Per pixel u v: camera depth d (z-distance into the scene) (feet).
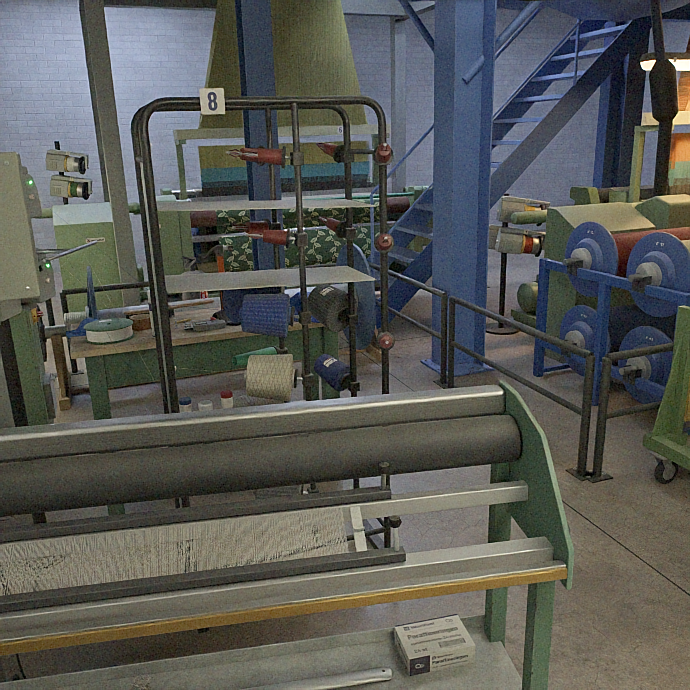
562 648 7.117
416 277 19.024
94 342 9.163
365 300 15.801
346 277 7.703
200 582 3.901
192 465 4.237
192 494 4.299
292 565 3.988
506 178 19.197
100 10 17.283
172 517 4.167
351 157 8.088
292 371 7.487
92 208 19.760
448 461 4.503
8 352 8.035
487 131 14.103
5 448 4.301
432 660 4.998
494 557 4.161
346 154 8.056
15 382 8.158
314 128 22.602
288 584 3.972
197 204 7.244
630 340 12.660
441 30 13.603
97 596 3.818
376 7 24.935
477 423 4.583
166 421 4.442
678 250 11.350
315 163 23.185
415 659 4.957
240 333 9.595
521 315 19.042
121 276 19.232
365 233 22.716
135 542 4.177
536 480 4.404
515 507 4.798
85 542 4.081
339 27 21.922
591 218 15.121
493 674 4.988
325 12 21.603
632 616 7.551
